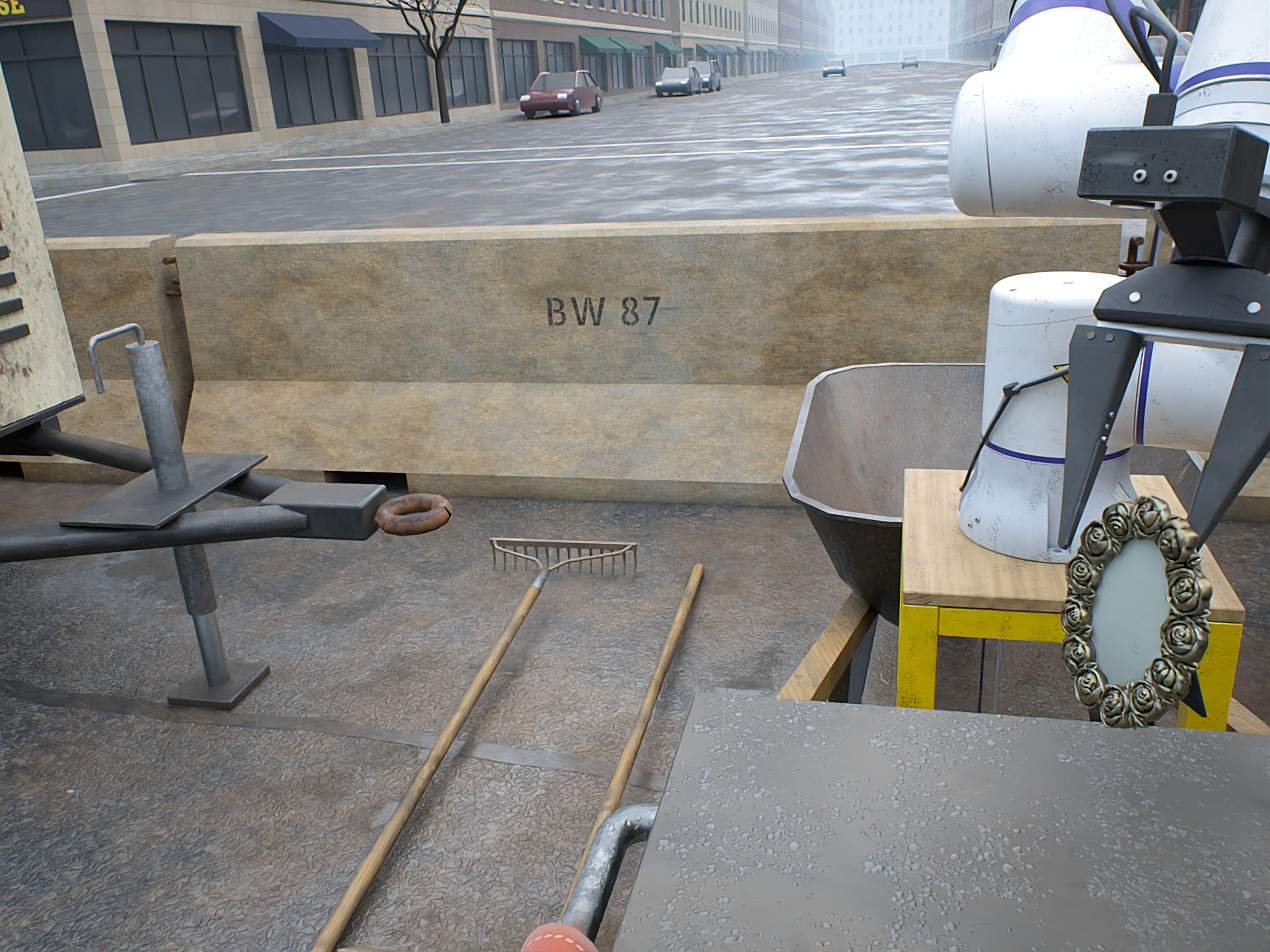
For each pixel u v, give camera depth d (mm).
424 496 2172
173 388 3771
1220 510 520
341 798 2010
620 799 1824
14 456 3813
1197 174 464
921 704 1145
